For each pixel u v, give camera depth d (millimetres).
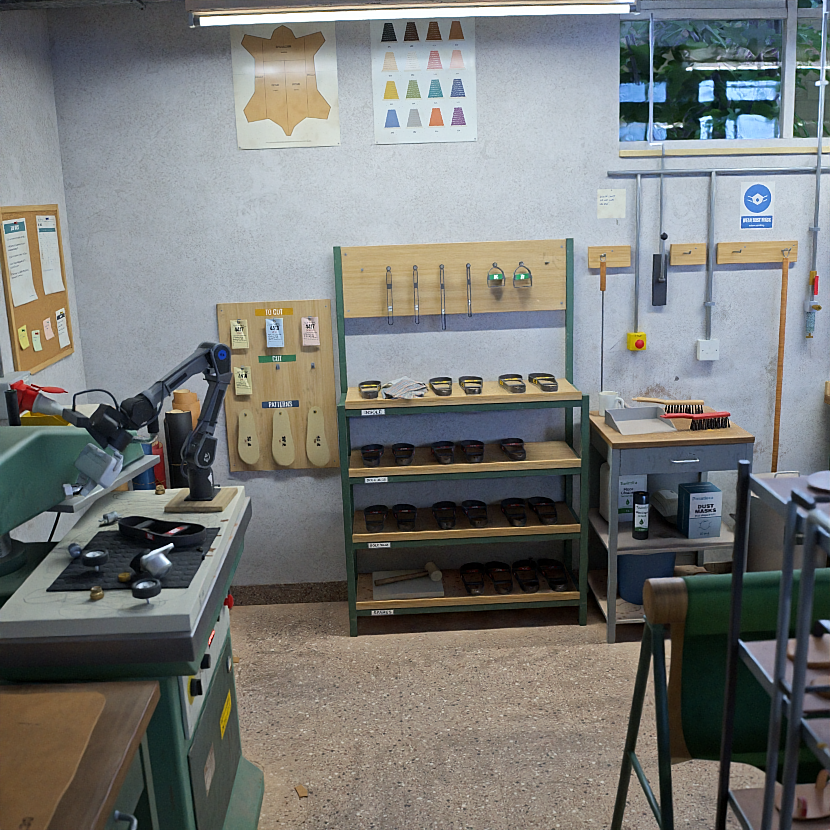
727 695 1486
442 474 3713
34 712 1709
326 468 4070
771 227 3891
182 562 2151
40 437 2284
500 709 3279
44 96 3554
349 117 3729
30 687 1809
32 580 2082
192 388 3966
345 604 4174
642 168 3817
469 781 2879
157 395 2413
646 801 2745
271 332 3886
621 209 3852
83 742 1609
